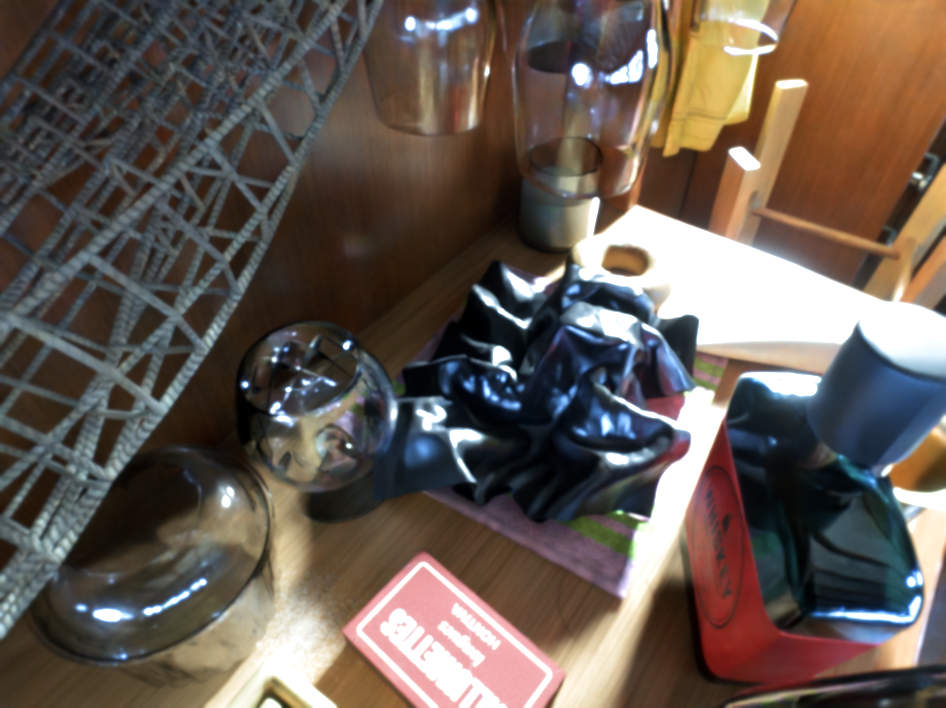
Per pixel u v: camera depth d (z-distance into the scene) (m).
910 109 1.007
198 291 0.115
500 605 0.394
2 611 0.116
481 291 0.530
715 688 0.364
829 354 0.505
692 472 0.464
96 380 0.150
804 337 0.511
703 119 0.823
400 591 0.376
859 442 0.248
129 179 0.324
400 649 0.354
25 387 0.142
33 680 0.358
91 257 0.101
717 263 0.634
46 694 0.354
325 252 0.469
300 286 0.464
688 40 0.713
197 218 0.163
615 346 0.445
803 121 1.111
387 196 0.499
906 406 0.229
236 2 0.169
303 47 0.126
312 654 0.371
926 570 0.417
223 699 0.354
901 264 0.883
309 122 0.402
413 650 0.353
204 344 0.121
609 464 0.405
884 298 0.978
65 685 0.357
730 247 0.654
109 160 0.150
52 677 0.360
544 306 0.525
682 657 0.375
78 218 0.166
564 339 0.448
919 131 1.017
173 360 0.399
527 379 0.444
